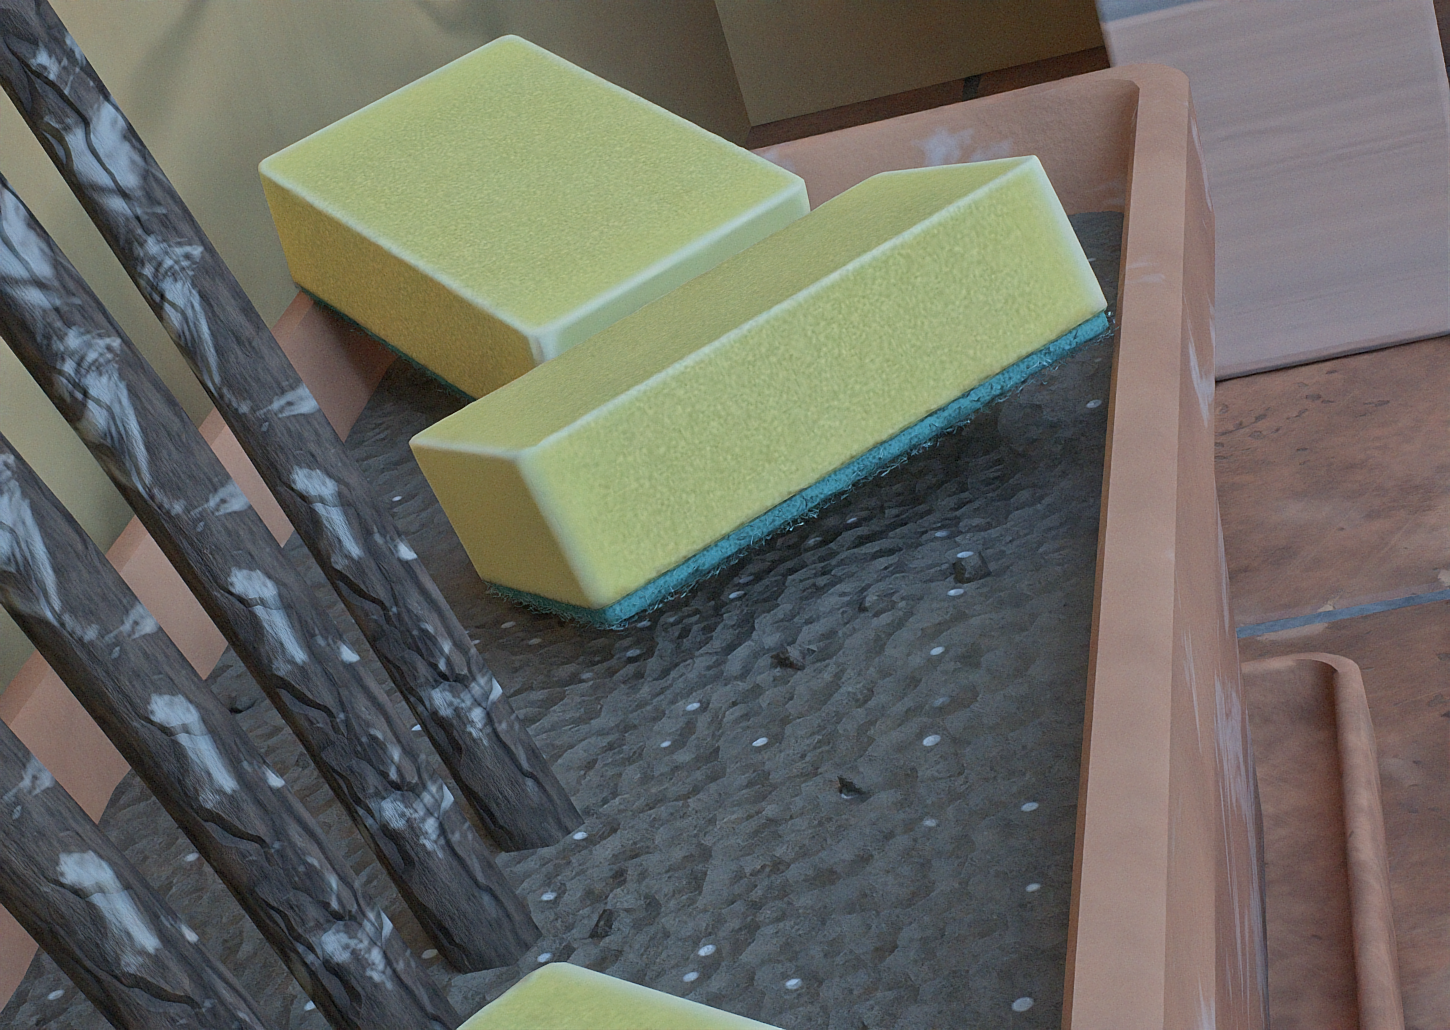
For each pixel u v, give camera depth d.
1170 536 0.424
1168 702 0.382
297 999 0.420
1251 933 0.574
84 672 0.364
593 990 0.332
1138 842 0.349
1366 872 0.605
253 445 0.425
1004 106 0.622
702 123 1.211
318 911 0.375
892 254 0.477
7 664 0.578
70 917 0.333
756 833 0.422
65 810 0.335
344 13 0.829
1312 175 0.878
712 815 0.432
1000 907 0.391
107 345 0.390
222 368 0.423
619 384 0.472
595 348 0.513
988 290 0.483
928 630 0.464
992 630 0.459
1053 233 0.487
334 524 0.427
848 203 0.529
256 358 0.423
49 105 0.416
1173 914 0.347
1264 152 0.877
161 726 0.367
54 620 0.360
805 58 1.280
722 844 0.422
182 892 0.459
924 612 0.471
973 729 0.433
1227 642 0.611
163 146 0.695
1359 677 0.679
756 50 1.281
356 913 0.378
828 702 0.455
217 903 0.453
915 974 0.382
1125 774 0.363
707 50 1.244
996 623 0.461
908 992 0.379
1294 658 0.691
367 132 0.616
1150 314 0.494
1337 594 0.771
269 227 0.747
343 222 0.590
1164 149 0.567
